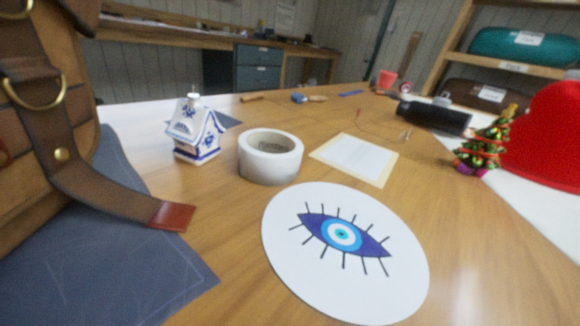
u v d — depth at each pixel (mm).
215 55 2179
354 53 3273
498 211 363
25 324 144
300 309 181
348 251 236
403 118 772
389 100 1065
